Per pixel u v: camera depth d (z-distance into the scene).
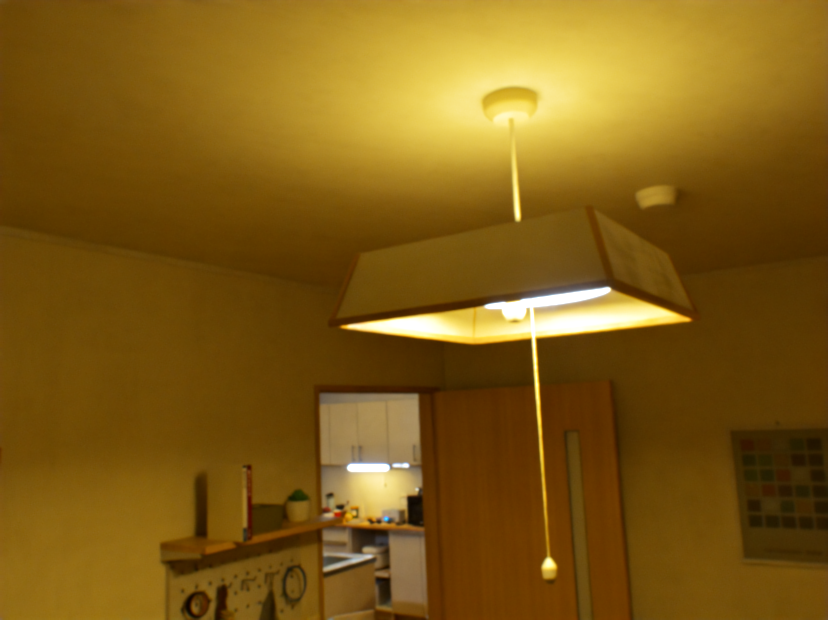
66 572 1.813
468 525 3.174
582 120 1.291
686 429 2.812
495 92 1.156
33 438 1.784
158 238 1.961
